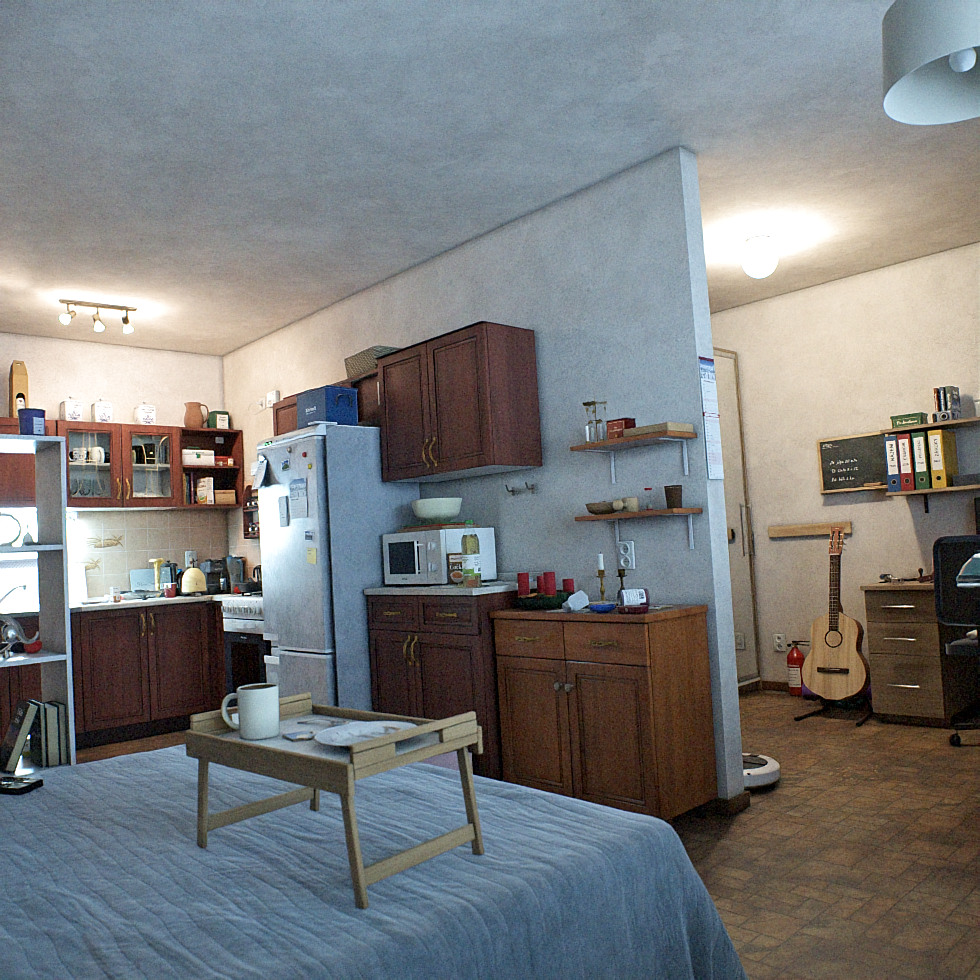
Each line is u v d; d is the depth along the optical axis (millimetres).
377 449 4195
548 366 3814
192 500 5829
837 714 4669
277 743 1541
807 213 4067
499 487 4050
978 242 4591
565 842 1520
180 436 5701
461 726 1469
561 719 3201
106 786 2065
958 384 4678
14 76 2510
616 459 3526
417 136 3098
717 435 3273
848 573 5152
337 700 3924
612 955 1387
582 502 3664
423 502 3969
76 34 2334
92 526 5526
